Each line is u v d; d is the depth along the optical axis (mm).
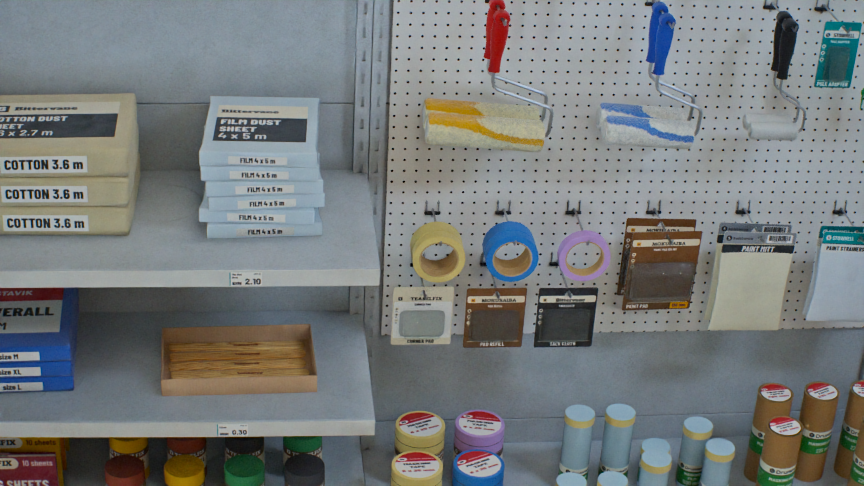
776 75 3316
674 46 3374
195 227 3190
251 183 3107
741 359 3773
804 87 3446
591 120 3437
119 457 3428
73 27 3239
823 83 3305
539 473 3713
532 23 3321
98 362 3372
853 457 3594
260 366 3372
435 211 3499
